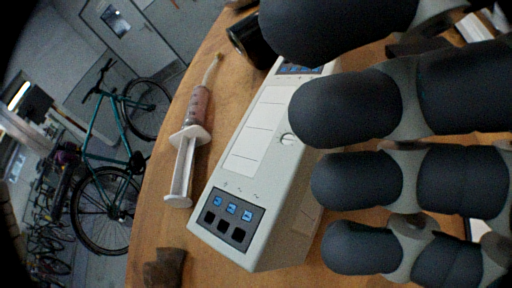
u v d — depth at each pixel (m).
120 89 2.809
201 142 0.170
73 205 0.801
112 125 2.597
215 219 0.055
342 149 0.108
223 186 0.061
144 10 1.902
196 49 2.590
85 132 4.370
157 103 2.689
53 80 1.539
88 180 0.953
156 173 0.185
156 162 0.196
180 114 0.225
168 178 0.171
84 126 2.174
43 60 1.318
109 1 1.616
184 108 0.229
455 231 0.060
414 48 0.112
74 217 0.783
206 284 0.102
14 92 1.309
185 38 2.406
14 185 3.180
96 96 2.319
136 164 1.351
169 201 0.126
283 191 0.051
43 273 1.345
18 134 0.597
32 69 1.159
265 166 0.058
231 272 0.101
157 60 2.681
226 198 0.058
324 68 0.070
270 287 0.088
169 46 2.485
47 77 1.432
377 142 0.106
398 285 0.062
